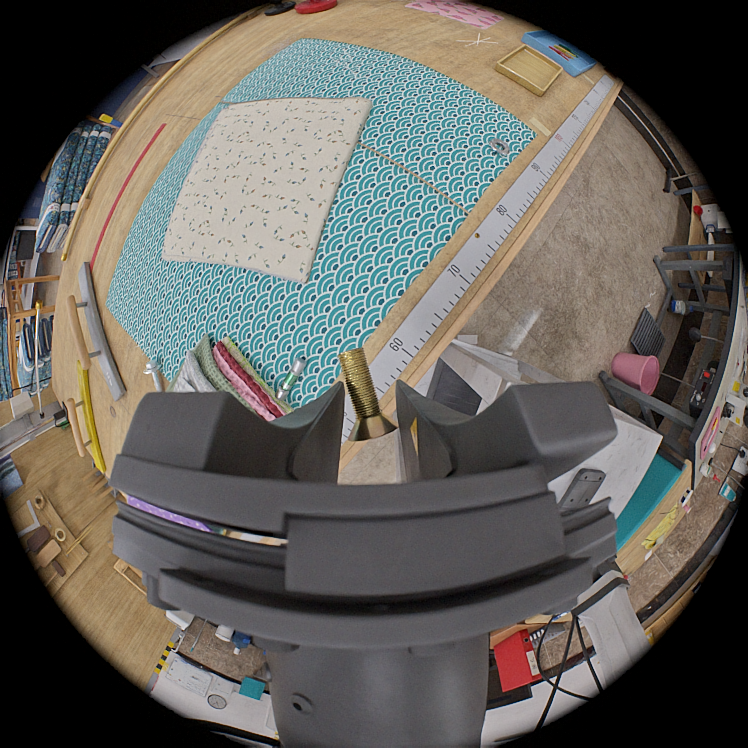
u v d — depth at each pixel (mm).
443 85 169
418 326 263
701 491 375
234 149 206
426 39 128
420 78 167
